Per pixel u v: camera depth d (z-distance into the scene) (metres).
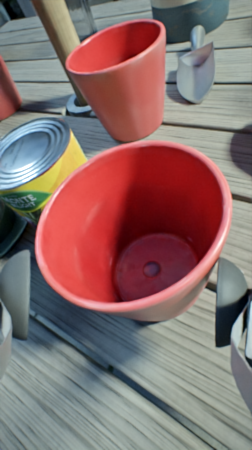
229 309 0.095
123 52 0.299
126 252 0.219
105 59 0.302
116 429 0.159
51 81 0.490
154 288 0.194
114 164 0.168
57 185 0.174
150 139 0.304
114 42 0.292
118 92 0.245
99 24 0.583
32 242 0.268
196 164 0.141
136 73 0.233
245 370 0.051
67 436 0.165
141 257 0.212
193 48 0.355
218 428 0.146
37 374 0.192
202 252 0.183
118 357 0.182
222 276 0.100
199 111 0.307
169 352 0.174
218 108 0.299
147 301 0.101
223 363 0.162
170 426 0.153
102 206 0.185
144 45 0.284
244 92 0.302
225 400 0.152
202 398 0.155
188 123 0.301
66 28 0.317
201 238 0.177
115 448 0.154
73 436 0.164
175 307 0.128
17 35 0.736
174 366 0.169
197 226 0.177
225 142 0.266
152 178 0.175
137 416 0.160
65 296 0.114
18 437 0.173
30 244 0.268
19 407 0.183
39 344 0.205
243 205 0.220
